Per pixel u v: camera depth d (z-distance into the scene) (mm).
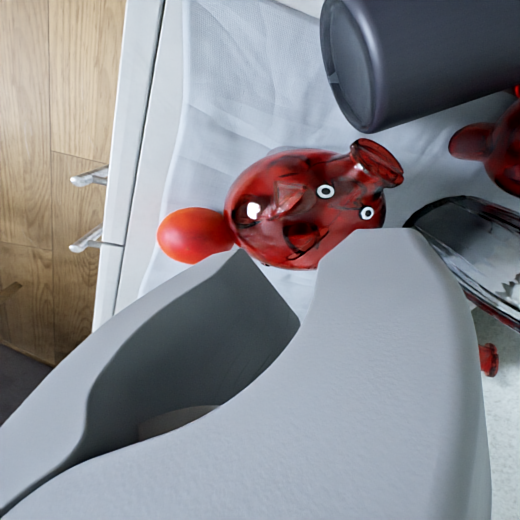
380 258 66
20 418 55
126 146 207
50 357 1549
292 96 191
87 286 1256
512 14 113
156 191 227
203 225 203
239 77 183
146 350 69
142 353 68
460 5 111
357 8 115
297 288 301
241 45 173
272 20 166
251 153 213
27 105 824
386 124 151
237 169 220
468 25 114
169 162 214
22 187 970
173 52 174
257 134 205
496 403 303
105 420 52
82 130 872
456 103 150
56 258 1156
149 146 206
